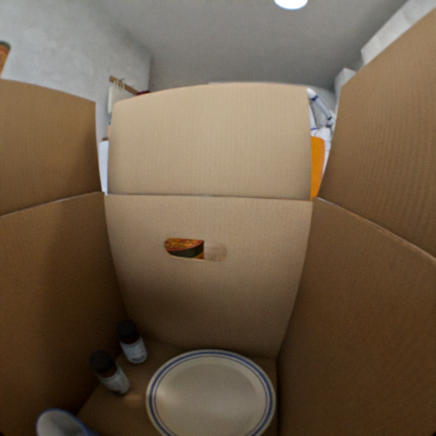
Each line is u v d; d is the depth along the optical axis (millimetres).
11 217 107
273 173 222
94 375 188
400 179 73
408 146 65
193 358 267
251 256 243
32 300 123
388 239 73
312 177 336
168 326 305
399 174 74
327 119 2145
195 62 2638
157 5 1105
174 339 313
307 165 213
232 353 277
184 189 244
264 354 286
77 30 790
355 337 83
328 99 2812
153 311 301
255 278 250
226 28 1675
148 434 122
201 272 262
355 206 122
